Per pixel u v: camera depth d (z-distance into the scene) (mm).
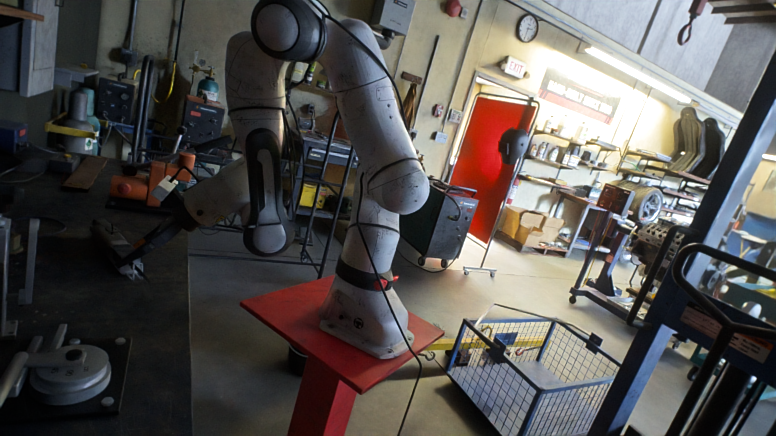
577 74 5846
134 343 652
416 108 4953
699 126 6709
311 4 687
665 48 11454
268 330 2334
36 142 2244
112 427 505
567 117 6054
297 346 789
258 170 768
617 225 4261
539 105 3823
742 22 11735
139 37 3575
